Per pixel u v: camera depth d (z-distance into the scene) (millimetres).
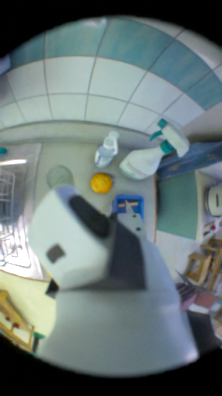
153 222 438
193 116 207
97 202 367
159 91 153
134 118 268
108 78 126
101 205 371
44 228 50
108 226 61
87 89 152
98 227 55
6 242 225
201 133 281
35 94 114
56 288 56
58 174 328
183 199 774
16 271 214
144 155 269
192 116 208
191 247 1830
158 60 66
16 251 226
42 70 56
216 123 196
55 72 78
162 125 161
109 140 246
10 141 233
